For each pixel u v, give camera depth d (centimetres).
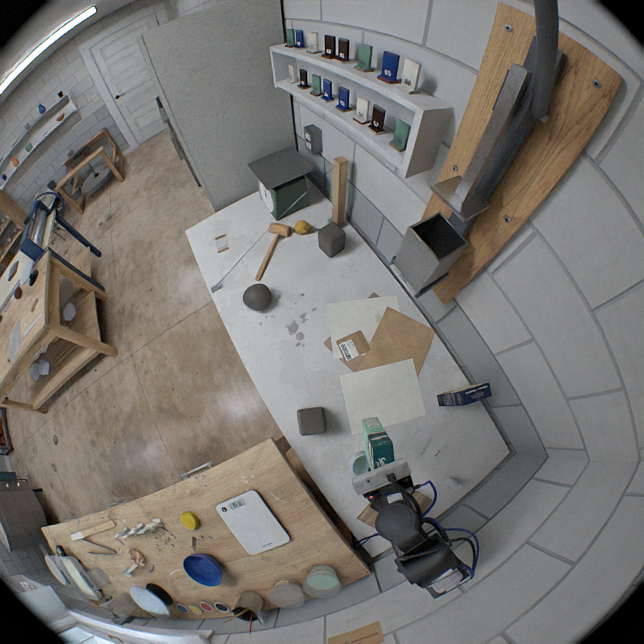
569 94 14.9
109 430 153.3
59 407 156.0
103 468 141.0
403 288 106.0
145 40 33.9
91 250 196.6
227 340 179.1
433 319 96.1
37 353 101.1
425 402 87.5
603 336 31.3
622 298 24.4
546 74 12.0
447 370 91.2
